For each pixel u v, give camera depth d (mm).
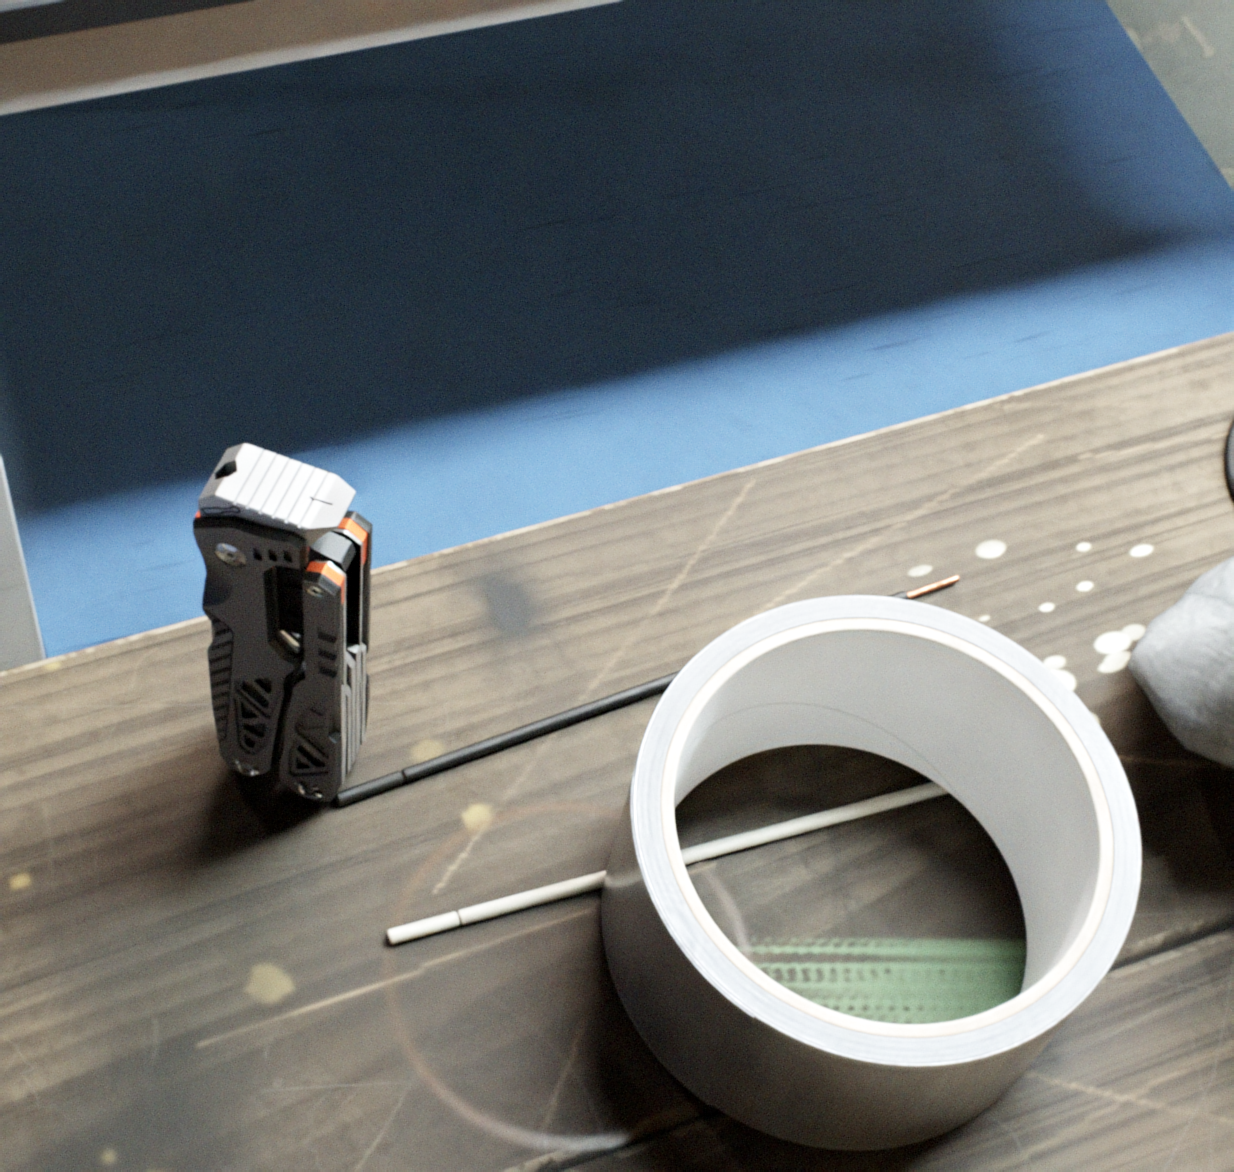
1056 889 477
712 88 1550
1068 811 468
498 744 510
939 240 1492
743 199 1495
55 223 1425
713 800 510
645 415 1387
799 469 564
